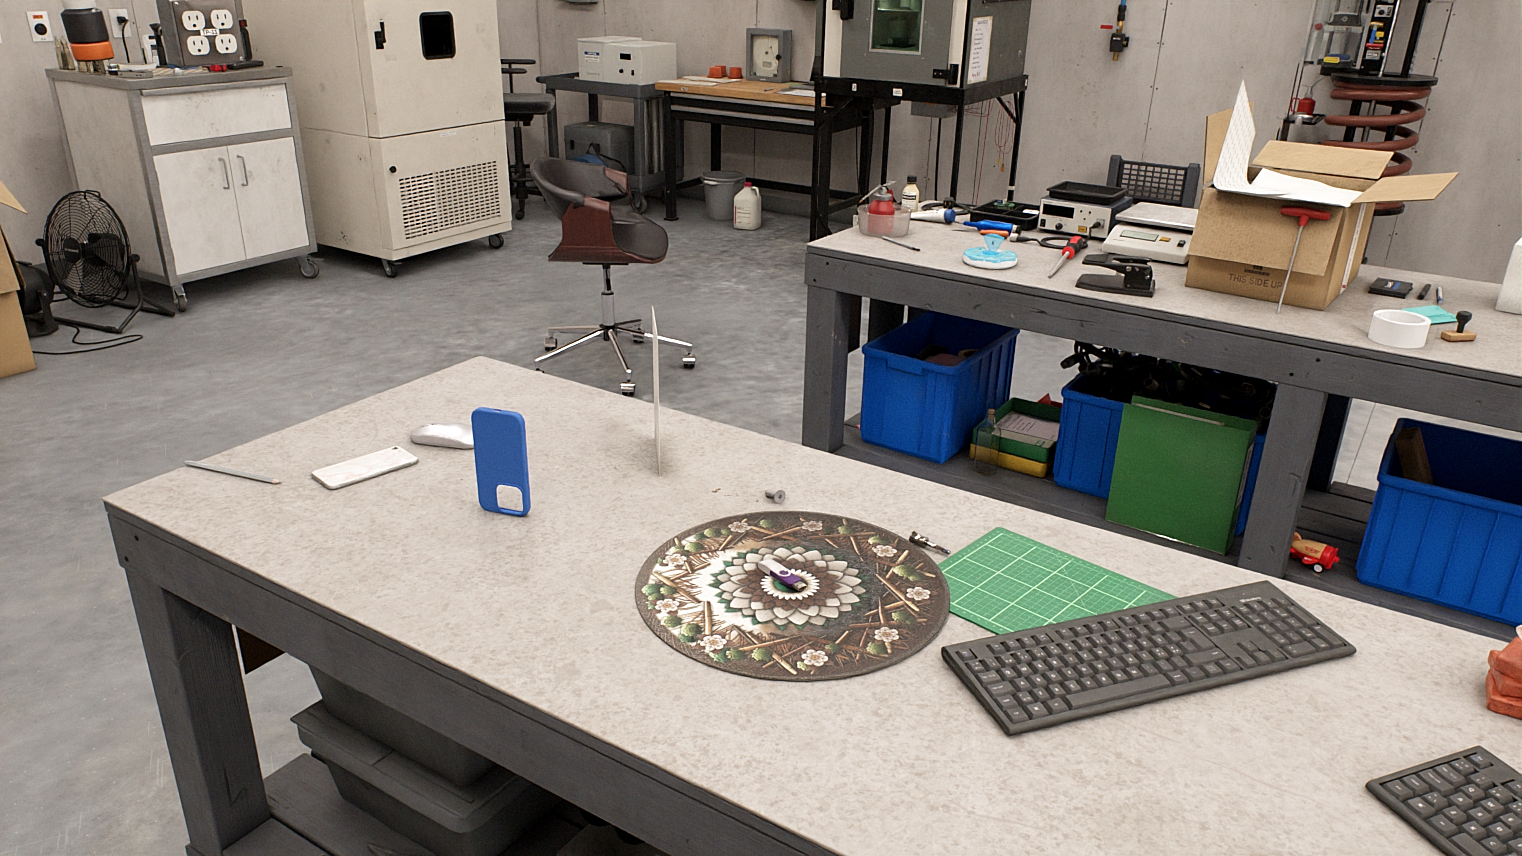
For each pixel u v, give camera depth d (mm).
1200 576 1376
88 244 4833
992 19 5120
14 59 5088
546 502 1526
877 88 5222
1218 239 2457
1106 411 2769
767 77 6676
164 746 2355
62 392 4148
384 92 5228
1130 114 5783
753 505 1529
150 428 3861
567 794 1146
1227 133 2562
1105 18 5696
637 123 6752
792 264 6006
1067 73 5889
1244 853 955
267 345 4664
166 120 4777
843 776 1033
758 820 992
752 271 5862
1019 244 2915
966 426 3092
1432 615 2384
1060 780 1033
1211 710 1133
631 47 6656
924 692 1151
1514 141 4940
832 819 982
